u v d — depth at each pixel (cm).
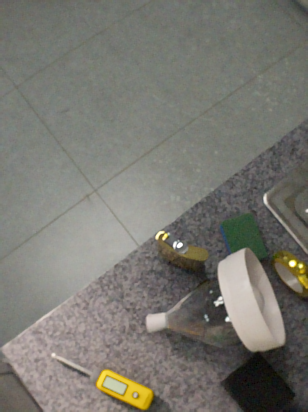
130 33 218.8
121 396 88.0
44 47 216.9
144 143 202.9
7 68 213.9
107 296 96.0
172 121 205.8
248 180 102.9
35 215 194.2
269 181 102.8
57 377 91.5
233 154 201.5
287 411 89.5
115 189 197.2
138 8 222.9
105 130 204.7
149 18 221.2
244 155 201.4
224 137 203.7
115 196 196.4
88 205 195.3
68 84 211.2
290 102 208.6
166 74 212.4
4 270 187.8
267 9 223.0
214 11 222.4
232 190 102.3
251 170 103.6
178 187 197.4
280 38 218.2
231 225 96.8
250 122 205.7
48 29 219.8
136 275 97.2
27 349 93.0
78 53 215.8
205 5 223.4
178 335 93.8
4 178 198.7
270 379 87.8
